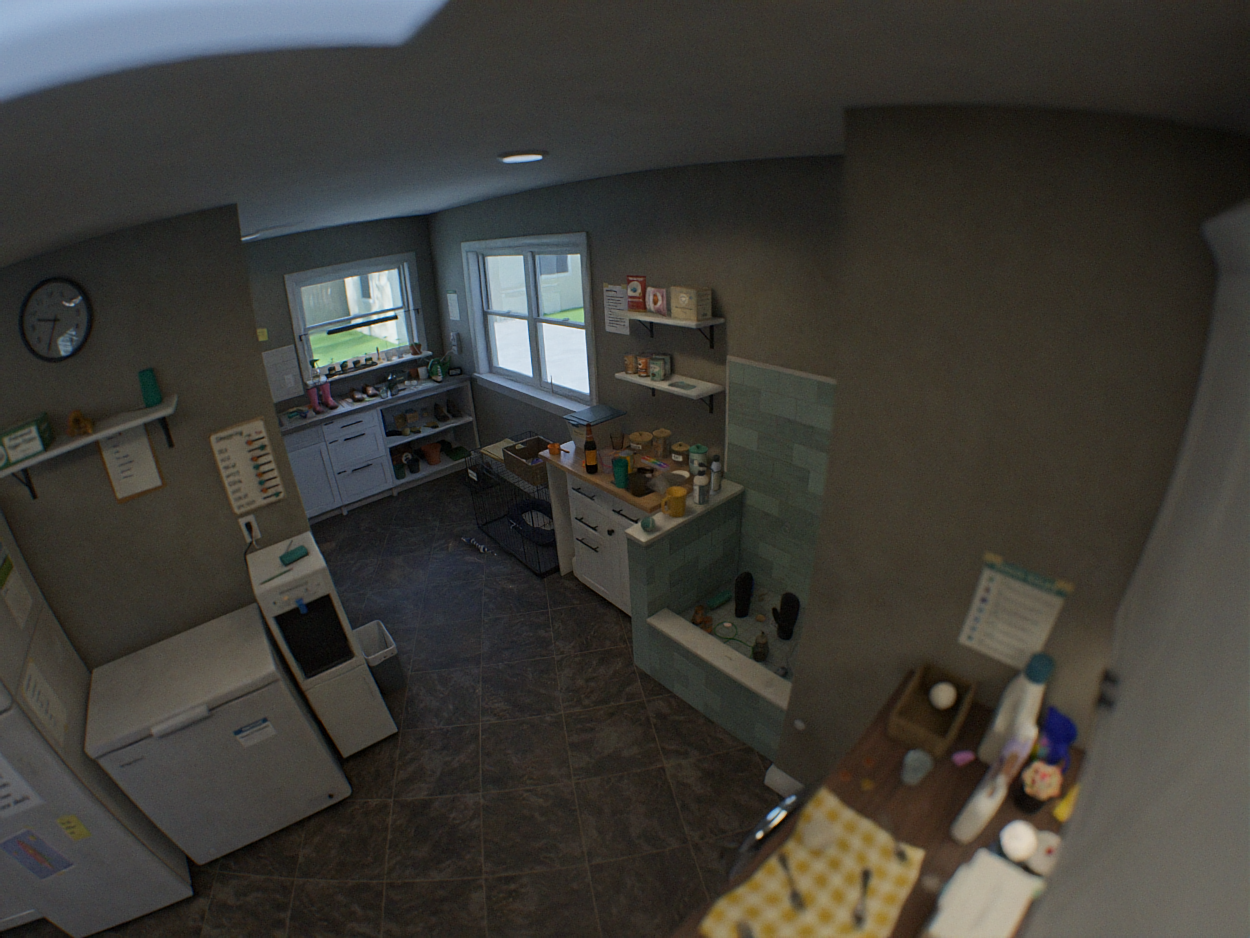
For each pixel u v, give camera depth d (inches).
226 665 61.58
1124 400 31.34
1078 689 38.91
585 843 71.89
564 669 108.26
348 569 141.62
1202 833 7.28
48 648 46.36
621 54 28.29
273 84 22.54
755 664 86.64
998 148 32.48
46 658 44.73
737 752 87.22
